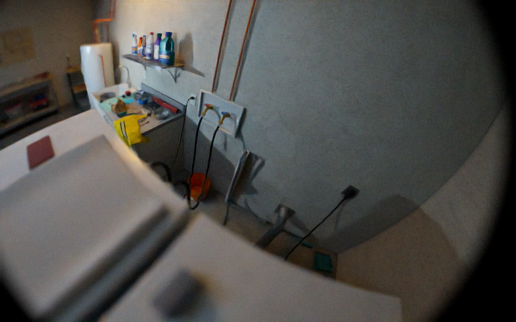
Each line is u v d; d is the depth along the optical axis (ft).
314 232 4.232
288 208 4.316
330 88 2.500
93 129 1.377
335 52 2.181
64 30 5.195
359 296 0.515
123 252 0.602
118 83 7.006
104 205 0.795
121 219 0.765
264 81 3.132
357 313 0.404
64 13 4.572
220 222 4.809
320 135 2.972
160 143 4.397
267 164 4.031
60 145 1.009
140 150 3.710
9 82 2.948
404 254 1.635
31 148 0.761
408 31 1.267
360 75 2.099
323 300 0.545
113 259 0.533
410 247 1.595
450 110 1.161
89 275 0.372
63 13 4.511
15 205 0.356
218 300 0.542
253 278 0.690
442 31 0.829
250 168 4.414
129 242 0.652
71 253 0.431
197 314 0.448
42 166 0.677
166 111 4.515
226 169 4.993
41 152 0.805
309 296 0.582
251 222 5.046
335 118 2.666
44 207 0.519
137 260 0.623
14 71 3.077
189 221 1.258
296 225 4.511
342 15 1.818
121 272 0.511
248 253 0.836
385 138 2.203
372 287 1.795
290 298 0.579
